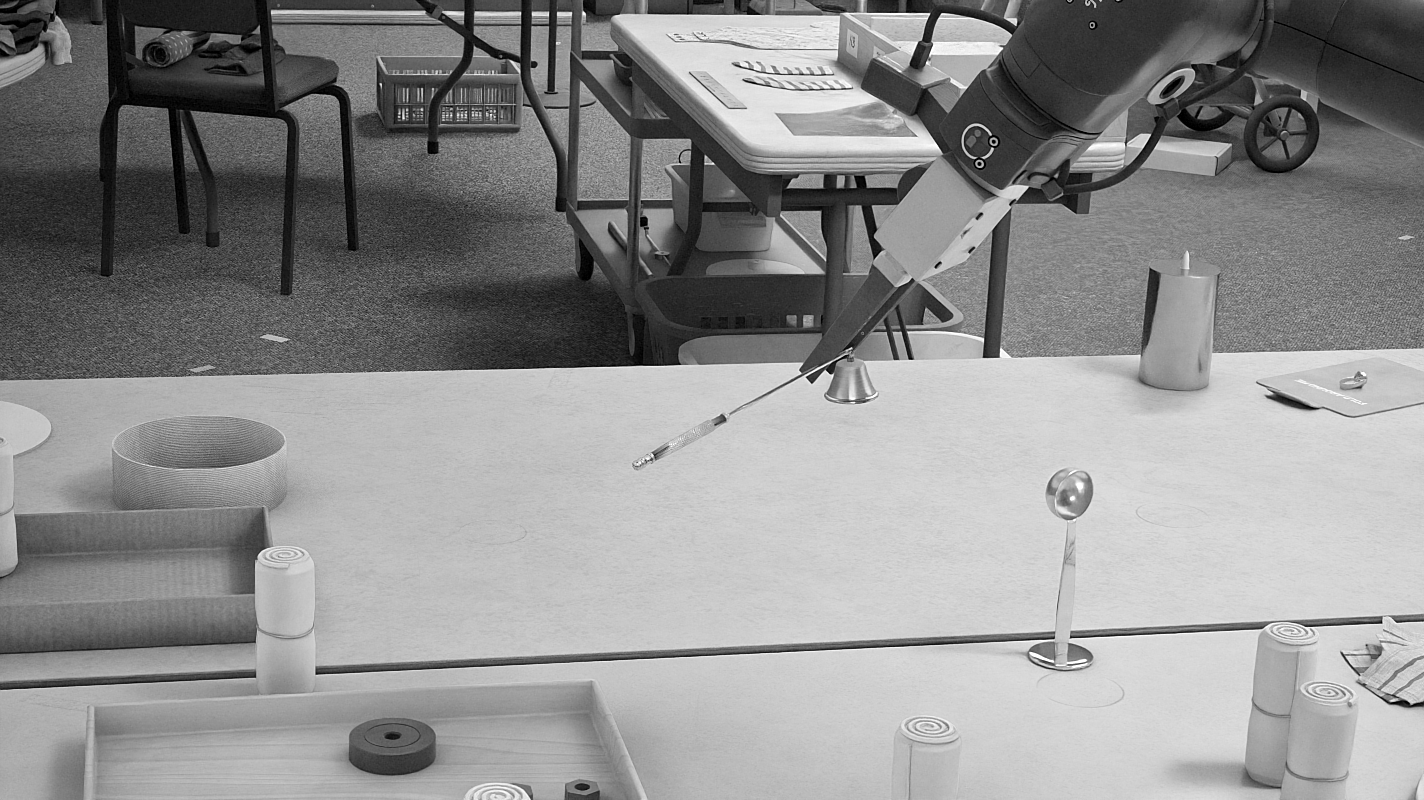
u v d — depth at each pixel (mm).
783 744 1817
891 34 4346
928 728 1589
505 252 6072
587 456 2402
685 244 4973
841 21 4490
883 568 2157
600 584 2095
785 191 3911
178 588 2037
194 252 5948
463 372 2640
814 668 1949
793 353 4519
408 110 7323
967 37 4377
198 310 5483
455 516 2232
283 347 5248
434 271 5877
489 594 2064
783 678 1928
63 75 7941
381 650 1946
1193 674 1969
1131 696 1924
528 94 6547
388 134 7305
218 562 2094
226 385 2564
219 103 5580
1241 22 1601
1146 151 1619
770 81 4266
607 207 5890
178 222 6100
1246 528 2290
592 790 1700
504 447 2417
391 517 2223
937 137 1649
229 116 7451
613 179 6872
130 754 1746
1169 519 2304
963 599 2097
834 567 2154
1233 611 2097
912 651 1989
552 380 2627
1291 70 1633
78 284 5641
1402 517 2336
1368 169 7421
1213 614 2089
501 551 2156
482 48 6652
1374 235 6625
